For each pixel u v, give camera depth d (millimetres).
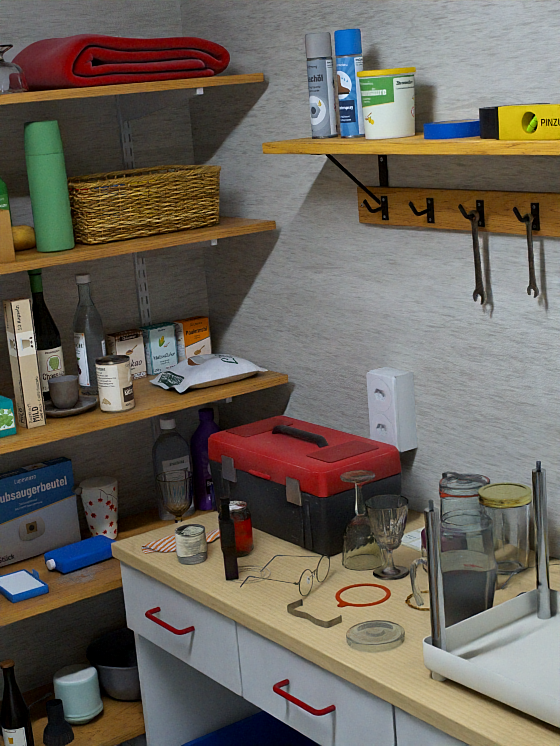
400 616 2182
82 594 2697
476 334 2435
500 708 1848
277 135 2825
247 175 2951
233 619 2291
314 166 2739
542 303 2281
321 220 2757
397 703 1933
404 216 2510
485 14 2253
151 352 3022
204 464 3101
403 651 2052
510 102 2247
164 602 2523
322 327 2832
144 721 2760
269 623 2198
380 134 2324
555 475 2340
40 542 2924
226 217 2989
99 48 2587
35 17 2834
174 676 2769
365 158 2597
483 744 1785
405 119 2319
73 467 3049
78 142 2937
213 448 2716
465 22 2296
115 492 2961
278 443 2617
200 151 3093
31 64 2653
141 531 3024
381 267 2625
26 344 2615
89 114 2943
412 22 2407
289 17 2707
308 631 2154
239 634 2305
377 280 2644
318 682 2121
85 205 2644
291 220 2846
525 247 2287
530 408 2358
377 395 2640
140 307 3079
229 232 2783
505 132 2024
